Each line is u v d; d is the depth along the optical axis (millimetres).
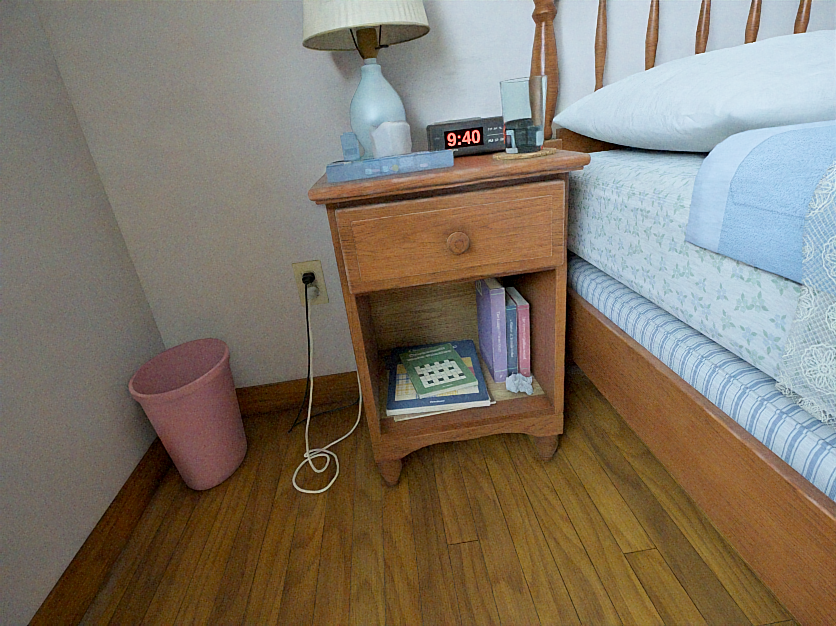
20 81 790
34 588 674
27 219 762
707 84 551
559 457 956
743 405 499
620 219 688
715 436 520
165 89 925
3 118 741
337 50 897
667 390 604
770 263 417
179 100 935
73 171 895
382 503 895
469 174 647
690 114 558
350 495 924
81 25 869
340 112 973
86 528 794
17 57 790
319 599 726
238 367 1190
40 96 833
